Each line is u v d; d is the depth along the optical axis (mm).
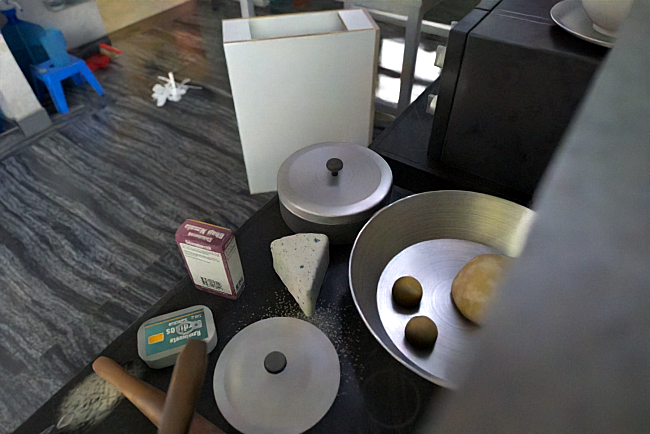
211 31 3408
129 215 1952
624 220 136
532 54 642
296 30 1761
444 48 767
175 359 570
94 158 2258
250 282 673
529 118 702
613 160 157
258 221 767
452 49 707
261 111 1750
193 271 630
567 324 110
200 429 487
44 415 535
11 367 1446
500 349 106
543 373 101
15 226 1915
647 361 103
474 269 612
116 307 1607
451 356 577
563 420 94
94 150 2308
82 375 570
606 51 621
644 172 152
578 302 115
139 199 2027
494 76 693
